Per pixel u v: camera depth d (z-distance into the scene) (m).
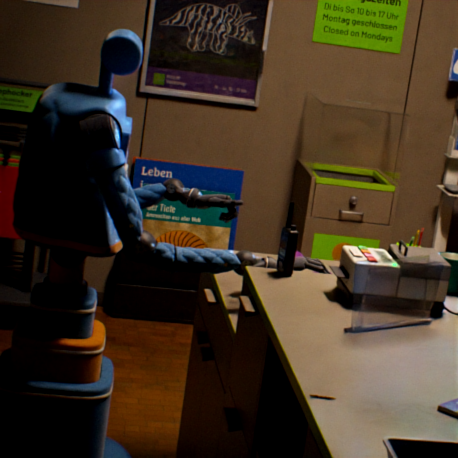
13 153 5.845
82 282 3.872
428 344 3.042
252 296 3.316
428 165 6.264
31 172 3.599
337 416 2.493
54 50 5.781
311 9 5.977
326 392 2.614
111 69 3.661
